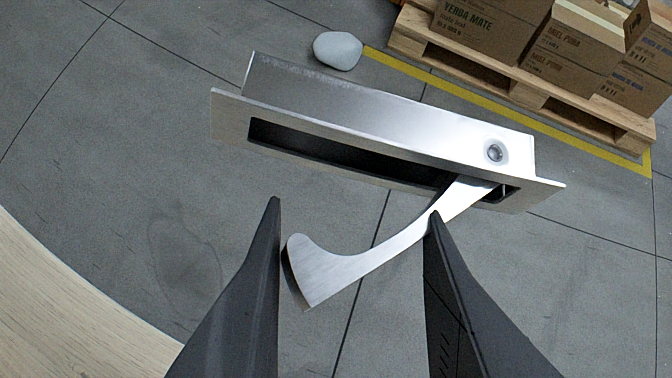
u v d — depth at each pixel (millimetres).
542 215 1690
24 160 919
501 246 1541
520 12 1721
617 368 1388
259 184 1319
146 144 1203
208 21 1590
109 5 1406
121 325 272
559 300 1489
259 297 96
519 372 97
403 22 1810
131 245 1002
